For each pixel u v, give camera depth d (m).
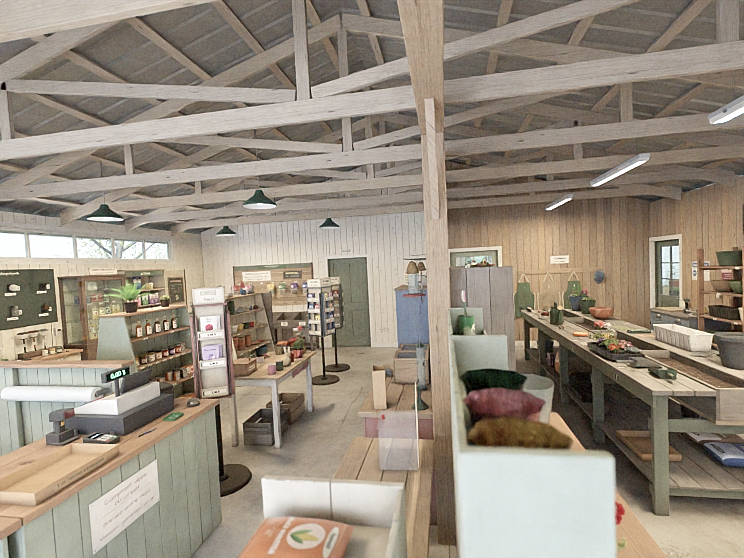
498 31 2.311
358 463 2.046
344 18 3.669
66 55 3.106
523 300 7.825
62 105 3.626
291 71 4.366
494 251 8.012
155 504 2.147
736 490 2.529
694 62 2.133
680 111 4.036
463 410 0.970
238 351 6.382
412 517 1.587
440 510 2.432
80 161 4.687
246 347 6.691
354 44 4.276
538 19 2.268
